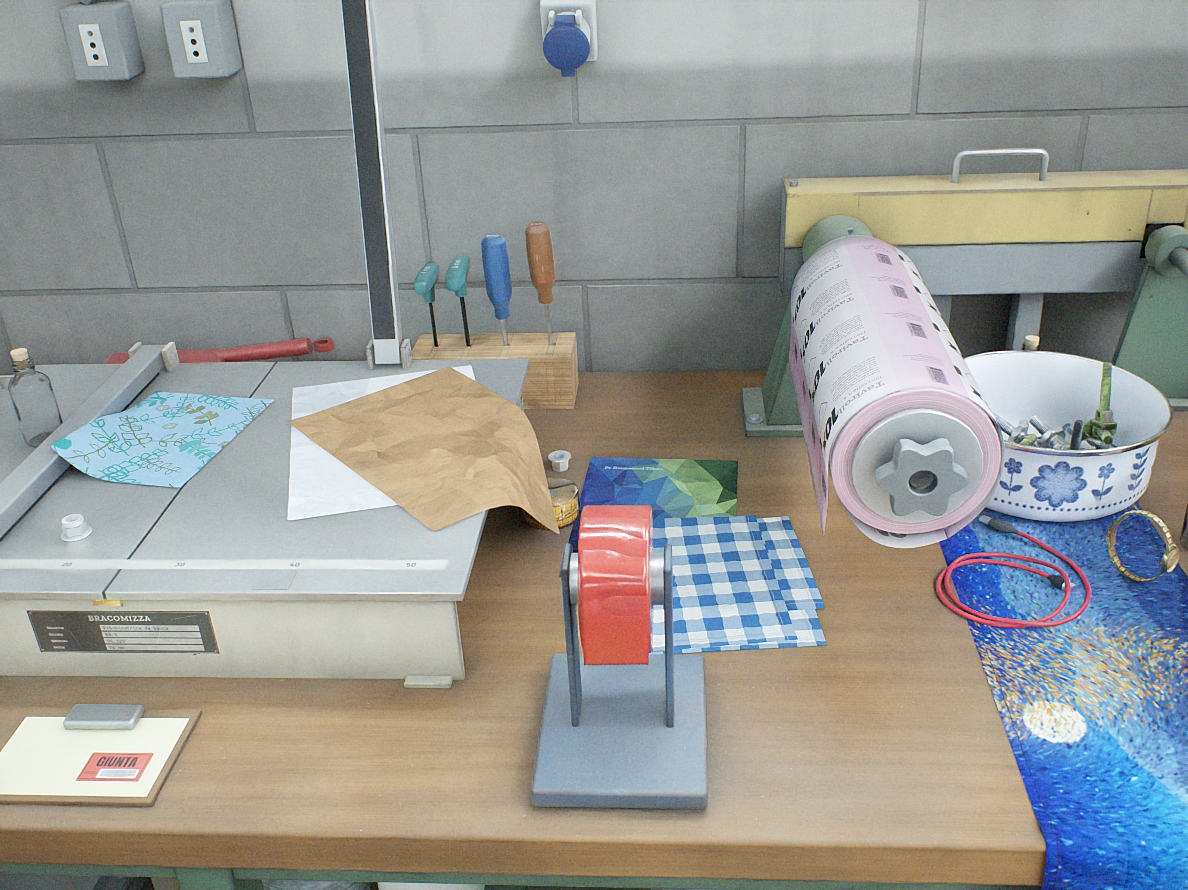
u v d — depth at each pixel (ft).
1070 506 3.693
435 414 3.930
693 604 3.447
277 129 4.602
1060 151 4.451
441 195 4.691
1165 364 4.408
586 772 2.778
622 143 4.543
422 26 4.376
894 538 3.100
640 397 4.741
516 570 3.670
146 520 3.405
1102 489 3.670
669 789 2.718
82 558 3.237
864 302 3.360
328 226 4.786
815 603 3.439
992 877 2.659
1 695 3.231
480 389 4.087
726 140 4.511
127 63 4.365
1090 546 3.650
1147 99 4.338
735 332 4.900
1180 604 3.368
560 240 4.752
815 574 3.582
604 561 2.587
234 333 5.051
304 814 2.788
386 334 4.230
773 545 3.719
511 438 3.782
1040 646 3.223
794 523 3.846
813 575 3.578
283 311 4.986
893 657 3.215
